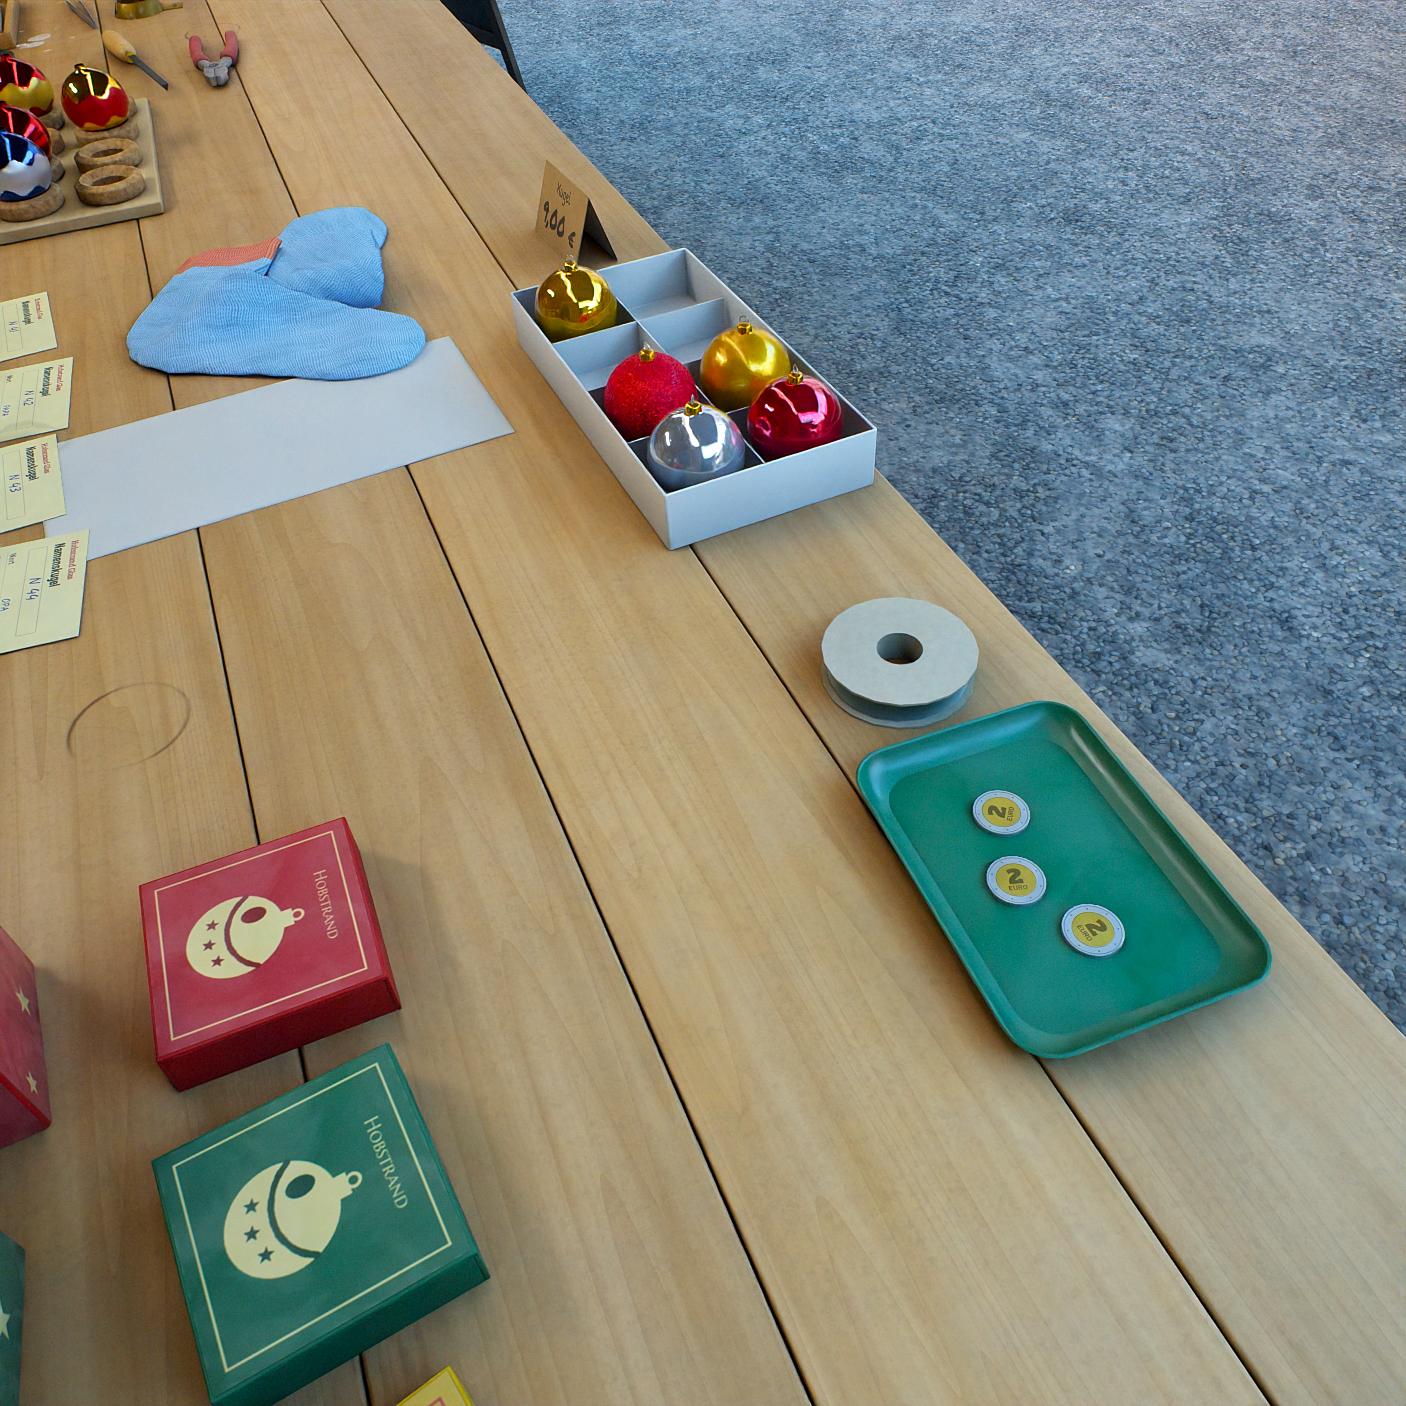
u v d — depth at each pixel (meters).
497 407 0.819
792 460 0.694
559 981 0.502
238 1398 0.379
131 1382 0.402
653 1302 0.411
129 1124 0.467
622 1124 0.456
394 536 0.723
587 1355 0.400
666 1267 0.419
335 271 0.901
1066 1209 0.426
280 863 0.520
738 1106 0.459
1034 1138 0.445
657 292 0.900
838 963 0.501
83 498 0.768
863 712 0.597
